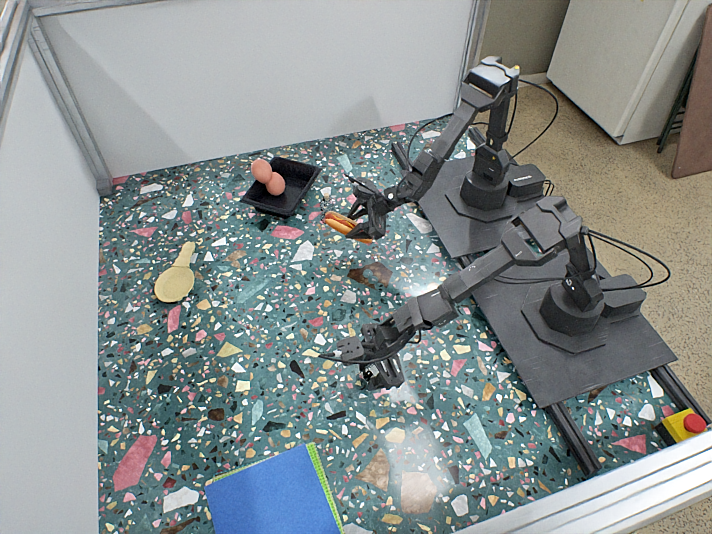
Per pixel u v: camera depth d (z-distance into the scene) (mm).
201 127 1517
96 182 1482
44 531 715
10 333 765
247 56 1396
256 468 979
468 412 1067
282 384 1104
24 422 741
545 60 3379
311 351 1159
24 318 824
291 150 1650
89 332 1124
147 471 976
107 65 1290
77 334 1048
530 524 413
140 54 1297
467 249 1325
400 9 1434
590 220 2611
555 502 421
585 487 429
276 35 1377
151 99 1399
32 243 928
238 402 1075
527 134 3102
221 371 1122
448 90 1710
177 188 1520
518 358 1114
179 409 1061
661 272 2385
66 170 1232
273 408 1067
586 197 2728
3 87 856
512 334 1155
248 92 1480
